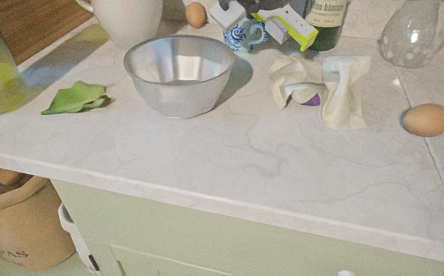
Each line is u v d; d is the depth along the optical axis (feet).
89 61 1.793
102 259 1.741
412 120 1.228
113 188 1.159
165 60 1.553
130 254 1.602
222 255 1.366
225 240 1.274
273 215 1.028
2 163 1.237
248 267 1.381
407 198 1.049
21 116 1.386
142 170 1.140
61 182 1.287
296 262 1.253
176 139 1.274
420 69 1.746
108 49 1.916
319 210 1.010
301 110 1.436
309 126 1.345
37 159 1.180
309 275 1.296
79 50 1.903
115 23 1.706
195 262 1.478
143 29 1.778
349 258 1.142
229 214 1.086
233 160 1.183
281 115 1.405
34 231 2.839
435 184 1.098
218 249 1.339
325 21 1.769
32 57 1.827
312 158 1.194
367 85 1.609
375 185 1.092
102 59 1.813
